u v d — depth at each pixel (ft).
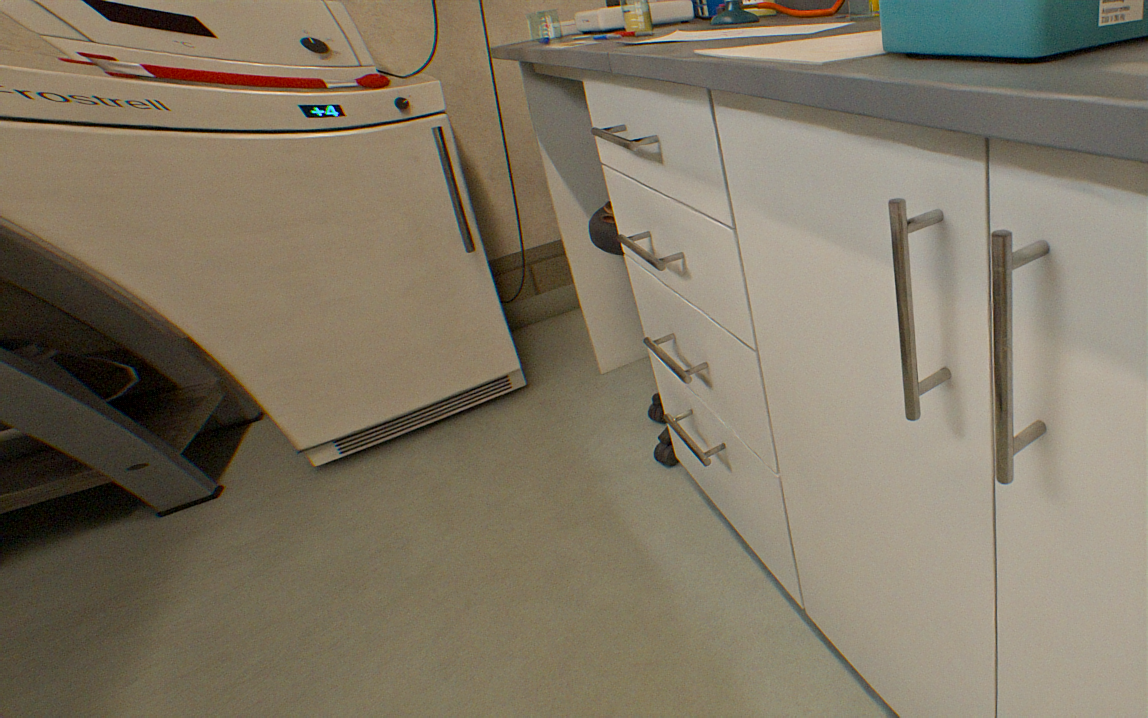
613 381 5.918
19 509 5.089
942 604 2.049
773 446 2.830
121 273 4.064
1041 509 1.519
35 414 4.400
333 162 4.301
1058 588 1.561
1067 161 1.159
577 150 5.411
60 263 5.052
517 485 4.644
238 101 4.056
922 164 1.469
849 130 1.650
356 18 5.381
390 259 4.658
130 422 4.574
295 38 4.390
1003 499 1.624
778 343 2.429
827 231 1.894
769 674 3.250
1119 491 1.309
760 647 3.400
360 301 4.589
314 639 3.606
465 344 5.197
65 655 3.951
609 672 3.246
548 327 6.990
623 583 3.814
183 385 5.390
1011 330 1.229
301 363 4.483
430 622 3.553
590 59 2.729
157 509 4.710
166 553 4.419
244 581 4.069
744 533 3.609
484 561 3.952
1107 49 1.475
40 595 4.358
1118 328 1.185
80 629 4.070
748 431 3.010
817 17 4.097
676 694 3.139
